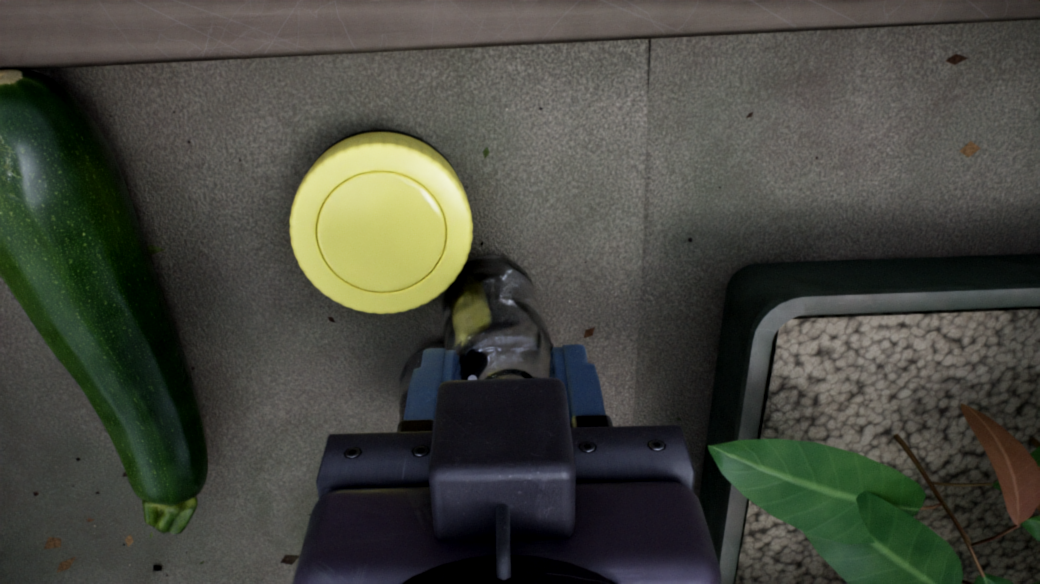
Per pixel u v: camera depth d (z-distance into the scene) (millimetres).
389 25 276
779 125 341
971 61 335
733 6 283
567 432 190
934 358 334
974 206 360
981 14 291
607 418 236
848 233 363
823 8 286
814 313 304
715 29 286
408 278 320
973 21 294
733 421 348
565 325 368
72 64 274
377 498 203
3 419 366
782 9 285
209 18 270
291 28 274
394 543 190
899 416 345
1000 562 386
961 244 368
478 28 279
